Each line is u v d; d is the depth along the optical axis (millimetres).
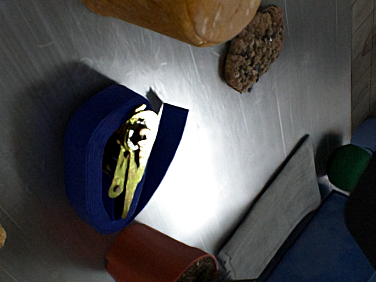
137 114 460
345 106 914
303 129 829
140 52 494
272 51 632
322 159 940
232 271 849
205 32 386
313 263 974
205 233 738
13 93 411
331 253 976
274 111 734
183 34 380
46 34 410
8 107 413
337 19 755
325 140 913
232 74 599
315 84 792
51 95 439
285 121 772
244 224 798
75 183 471
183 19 367
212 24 387
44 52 416
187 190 656
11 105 415
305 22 693
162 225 648
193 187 663
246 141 712
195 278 558
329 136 919
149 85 522
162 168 551
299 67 733
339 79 848
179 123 547
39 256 511
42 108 438
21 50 400
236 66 595
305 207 959
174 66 538
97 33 447
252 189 787
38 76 422
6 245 473
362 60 3236
